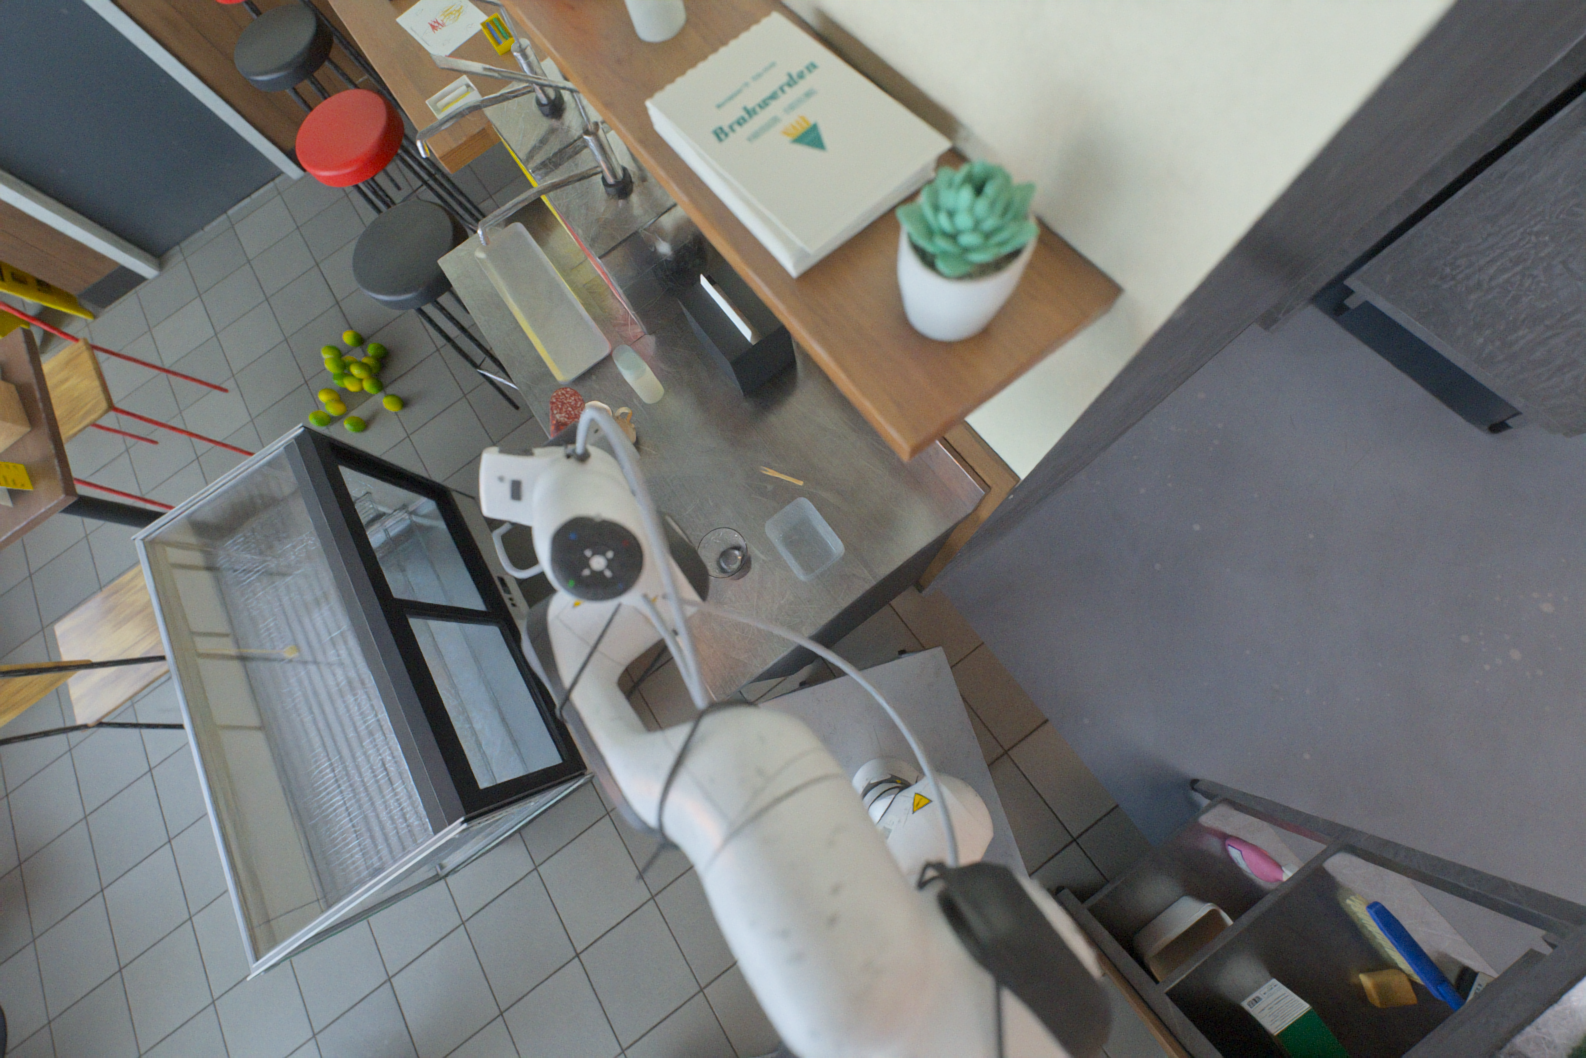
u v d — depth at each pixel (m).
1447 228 1.393
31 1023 1.781
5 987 1.824
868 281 0.391
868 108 0.401
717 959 1.549
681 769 0.321
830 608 0.839
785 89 0.417
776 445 0.921
